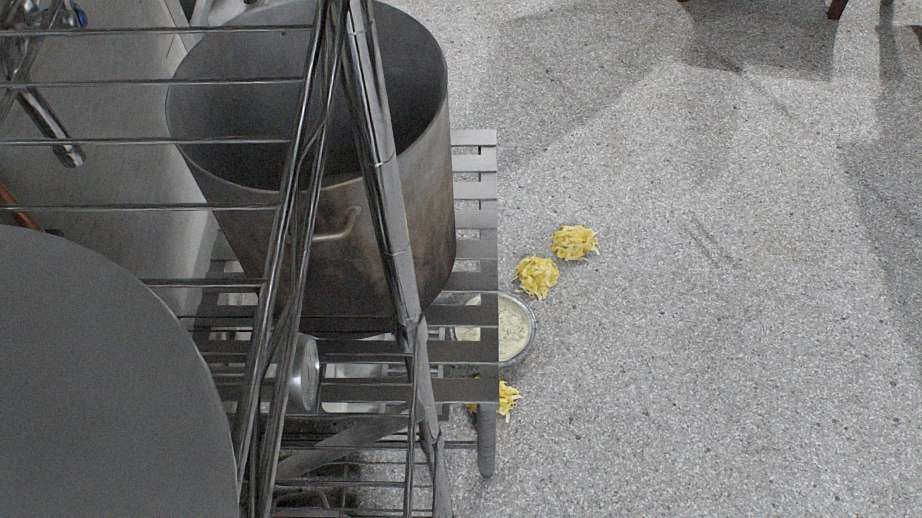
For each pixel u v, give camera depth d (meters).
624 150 1.898
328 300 1.041
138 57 1.101
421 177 0.923
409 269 0.570
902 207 1.763
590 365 1.570
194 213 1.311
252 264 1.022
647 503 1.408
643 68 2.062
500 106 2.004
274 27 0.268
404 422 0.741
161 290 1.178
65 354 0.185
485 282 1.202
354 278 1.001
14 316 0.192
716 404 1.511
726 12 2.178
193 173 0.901
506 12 2.220
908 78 1.998
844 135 1.895
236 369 0.192
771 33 2.119
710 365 1.559
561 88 2.032
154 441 0.173
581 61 2.088
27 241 0.208
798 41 2.096
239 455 0.180
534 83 2.047
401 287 0.583
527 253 1.735
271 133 1.190
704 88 2.009
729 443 1.465
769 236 1.733
